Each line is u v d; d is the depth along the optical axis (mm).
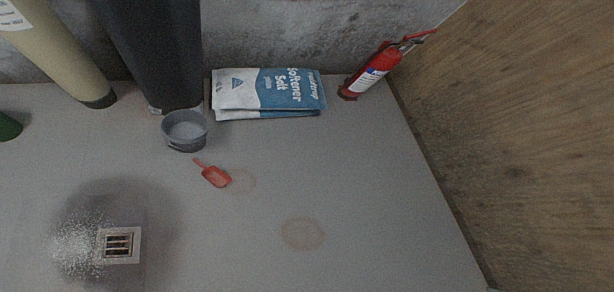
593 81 695
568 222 761
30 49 884
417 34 974
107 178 1206
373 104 1407
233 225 1106
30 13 766
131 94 1440
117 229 1099
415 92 1283
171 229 1098
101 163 1242
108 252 1119
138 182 1197
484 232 999
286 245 1068
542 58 796
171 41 786
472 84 1008
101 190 1179
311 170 1225
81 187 1186
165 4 649
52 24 843
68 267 1030
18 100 1420
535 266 847
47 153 1267
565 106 752
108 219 1118
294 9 1016
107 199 1159
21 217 1122
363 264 1035
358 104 1407
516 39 859
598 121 691
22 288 995
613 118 665
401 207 1143
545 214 813
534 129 827
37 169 1228
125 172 1221
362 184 1193
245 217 1122
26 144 1291
